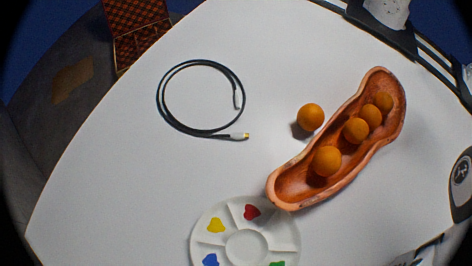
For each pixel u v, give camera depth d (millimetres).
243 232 322
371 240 320
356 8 608
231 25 542
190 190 354
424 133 430
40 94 1488
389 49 562
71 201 319
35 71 1627
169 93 437
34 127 1329
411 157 398
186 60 479
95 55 1701
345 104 389
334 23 585
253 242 317
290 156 390
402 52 567
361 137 356
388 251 306
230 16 561
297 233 318
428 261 155
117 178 352
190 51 492
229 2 596
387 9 541
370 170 383
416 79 516
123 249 296
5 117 1174
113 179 350
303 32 548
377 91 443
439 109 473
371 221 337
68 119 1390
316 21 579
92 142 378
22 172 816
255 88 452
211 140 396
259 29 540
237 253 307
